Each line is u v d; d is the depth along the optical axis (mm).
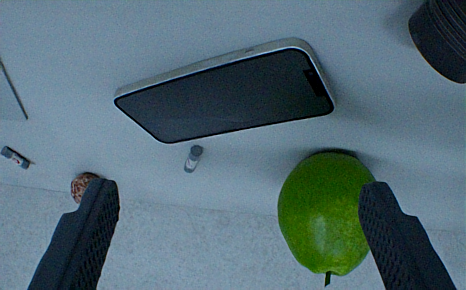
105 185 156
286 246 495
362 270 490
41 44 231
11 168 436
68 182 461
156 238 486
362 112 280
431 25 156
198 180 421
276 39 221
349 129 303
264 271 481
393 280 130
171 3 200
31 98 293
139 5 201
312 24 206
